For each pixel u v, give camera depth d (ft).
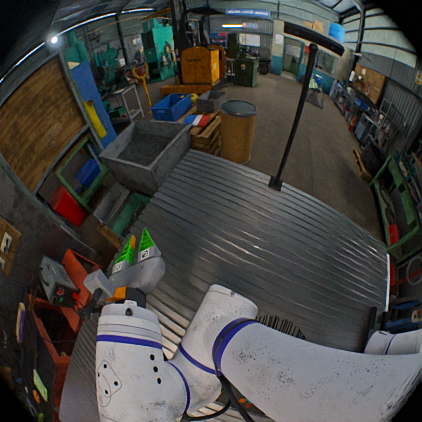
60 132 2.767
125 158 5.058
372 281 1.229
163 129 5.229
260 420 0.698
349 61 7.427
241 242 1.697
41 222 2.006
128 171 4.535
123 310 0.496
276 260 1.572
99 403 0.180
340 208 4.925
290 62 18.120
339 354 0.204
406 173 2.333
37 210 1.838
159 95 11.685
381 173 4.361
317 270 1.463
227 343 0.481
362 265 1.376
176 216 1.942
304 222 1.761
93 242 4.780
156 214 1.973
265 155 6.377
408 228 2.826
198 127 5.383
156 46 10.925
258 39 16.755
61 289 1.794
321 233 1.671
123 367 0.320
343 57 7.640
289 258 1.568
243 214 1.888
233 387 0.882
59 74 1.554
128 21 11.356
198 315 0.722
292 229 1.750
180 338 1.248
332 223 1.741
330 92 13.127
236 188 2.052
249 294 1.465
